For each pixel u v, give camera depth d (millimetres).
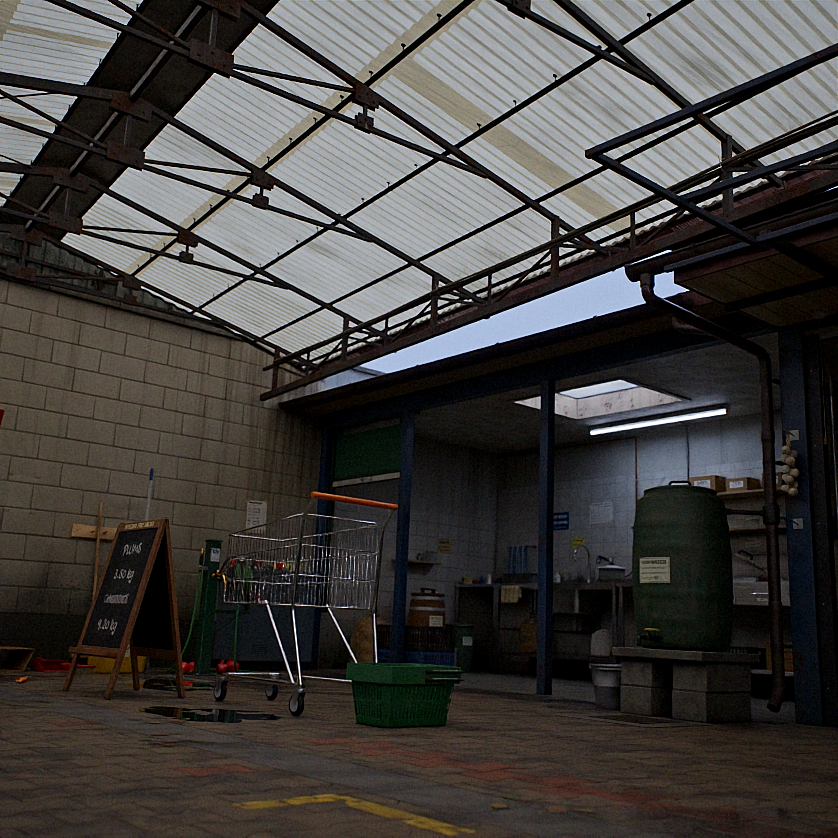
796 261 4727
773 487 5477
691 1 4099
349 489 9458
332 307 7723
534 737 3827
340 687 6349
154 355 8269
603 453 9753
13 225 7550
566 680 8794
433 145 5479
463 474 10530
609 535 9498
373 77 5017
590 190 5543
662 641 5154
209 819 1990
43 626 7342
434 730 3911
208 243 7151
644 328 6269
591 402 8874
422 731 3852
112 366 8002
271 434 8945
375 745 3339
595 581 9447
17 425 7424
